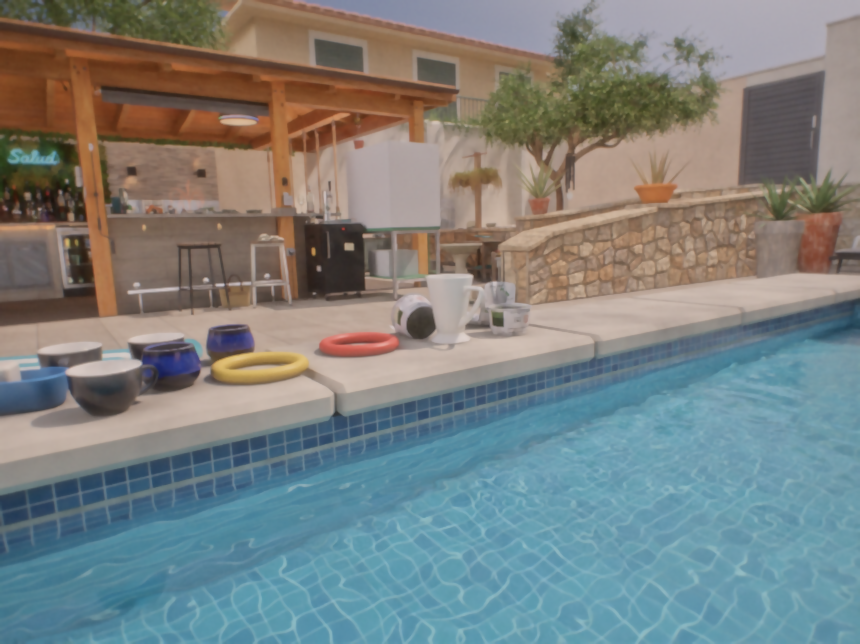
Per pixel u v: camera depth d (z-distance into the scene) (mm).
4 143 7236
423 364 937
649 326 1244
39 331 4470
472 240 7881
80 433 648
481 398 1008
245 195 9068
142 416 704
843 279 2084
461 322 1101
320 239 5811
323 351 1031
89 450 642
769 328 1604
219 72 6317
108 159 7917
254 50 11855
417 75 13968
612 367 1213
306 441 823
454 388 941
